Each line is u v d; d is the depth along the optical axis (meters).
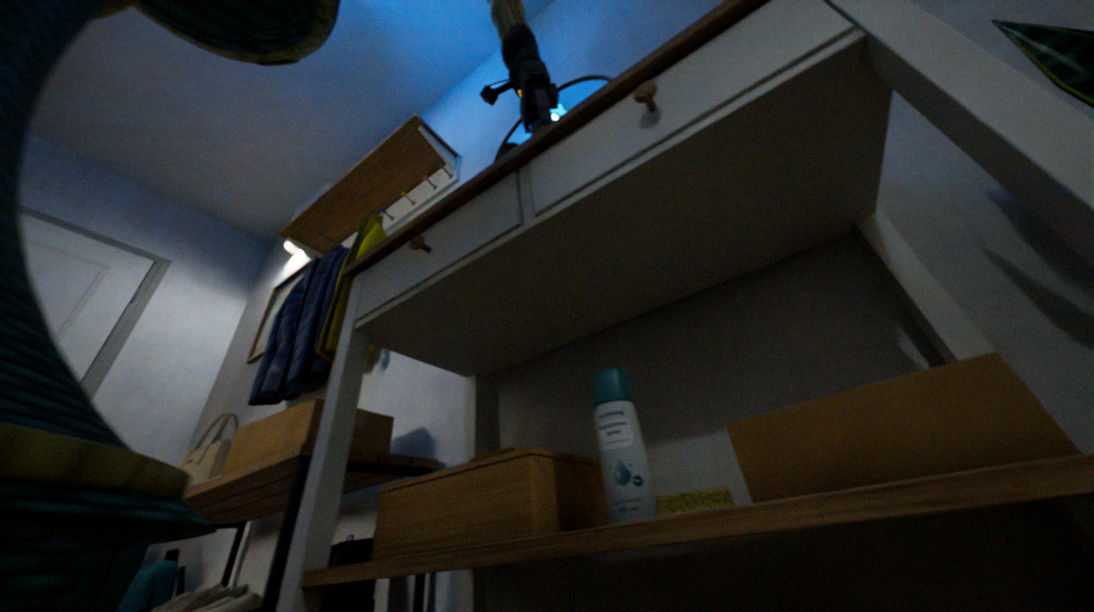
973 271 0.549
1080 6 0.610
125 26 1.683
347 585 0.793
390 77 1.981
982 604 0.427
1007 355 0.496
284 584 0.507
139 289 2.119
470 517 0.475
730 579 0.559
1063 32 0.427
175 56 1.797
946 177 0.616
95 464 0.171
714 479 0.623
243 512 1.181
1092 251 0.241
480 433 0.883
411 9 1.748
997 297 0.524
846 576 0.495
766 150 0.469
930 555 0.463
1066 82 0.420
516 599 0.723
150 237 2.271
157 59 1.799
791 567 0.528
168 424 2.033
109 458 0.177
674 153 0.457
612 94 0.531
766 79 0.410
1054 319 0.486
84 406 0.189
